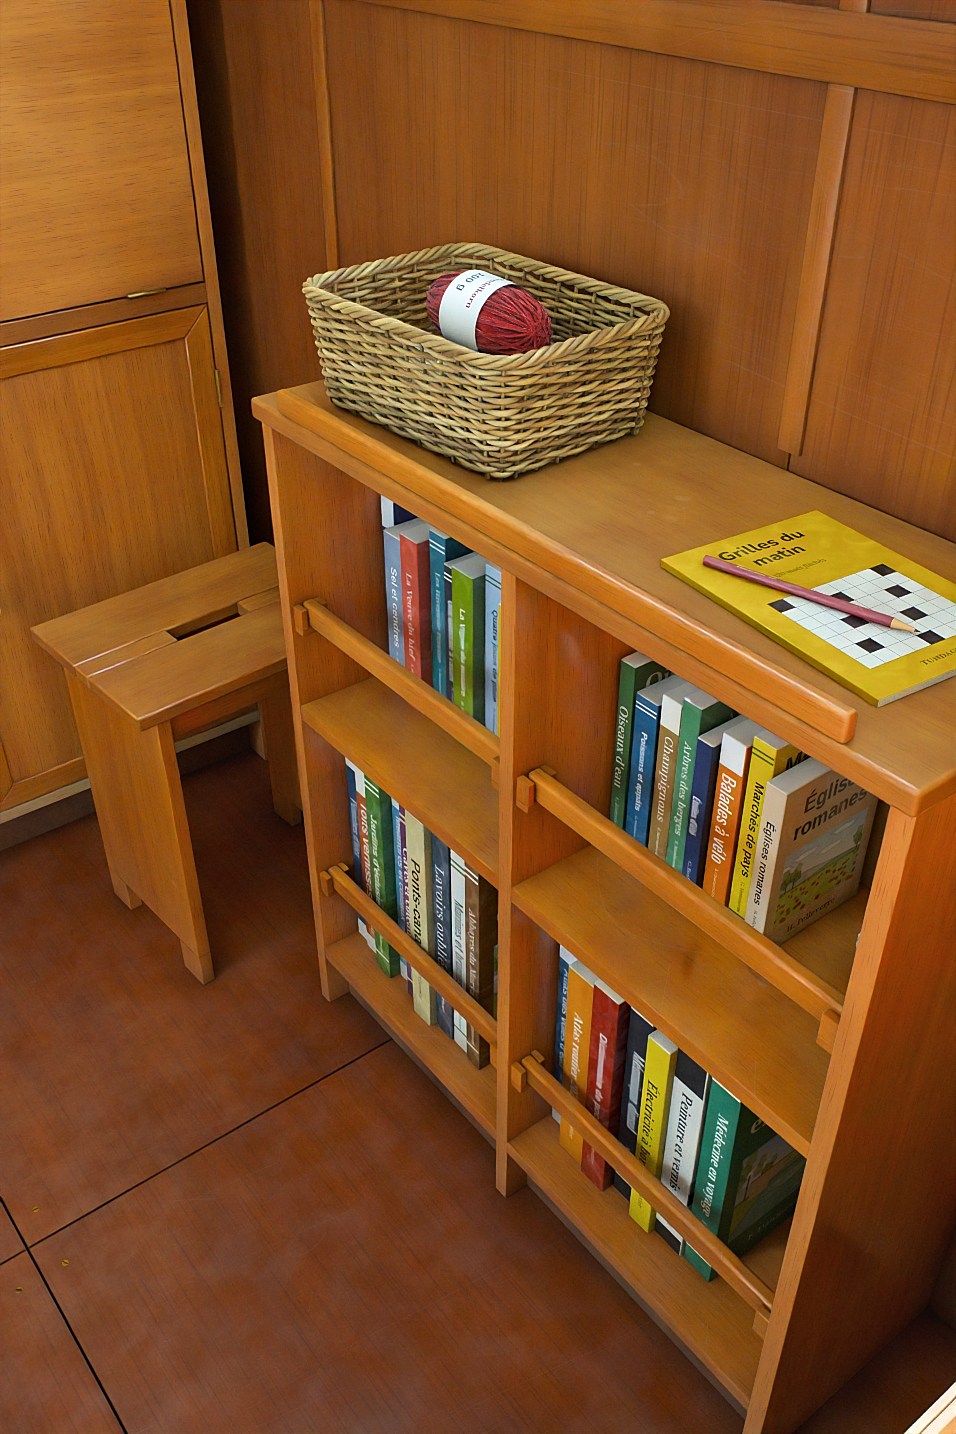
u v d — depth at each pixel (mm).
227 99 1554
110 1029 1609
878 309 934
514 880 1143
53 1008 1637
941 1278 1276
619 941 1091
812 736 758
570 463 1065
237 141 1571
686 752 1056
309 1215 1396
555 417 1025
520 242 1221
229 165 1607
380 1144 1470
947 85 827
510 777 1075
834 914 1117
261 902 1795
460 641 1245
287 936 1741
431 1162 1450
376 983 1540
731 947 936
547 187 1165
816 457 1029
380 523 1329
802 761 1010
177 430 1699
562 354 983
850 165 910
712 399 1097
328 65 1365
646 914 1117
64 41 1395
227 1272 1341
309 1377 1252
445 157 1265
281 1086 1537
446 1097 1523
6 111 1391
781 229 977
